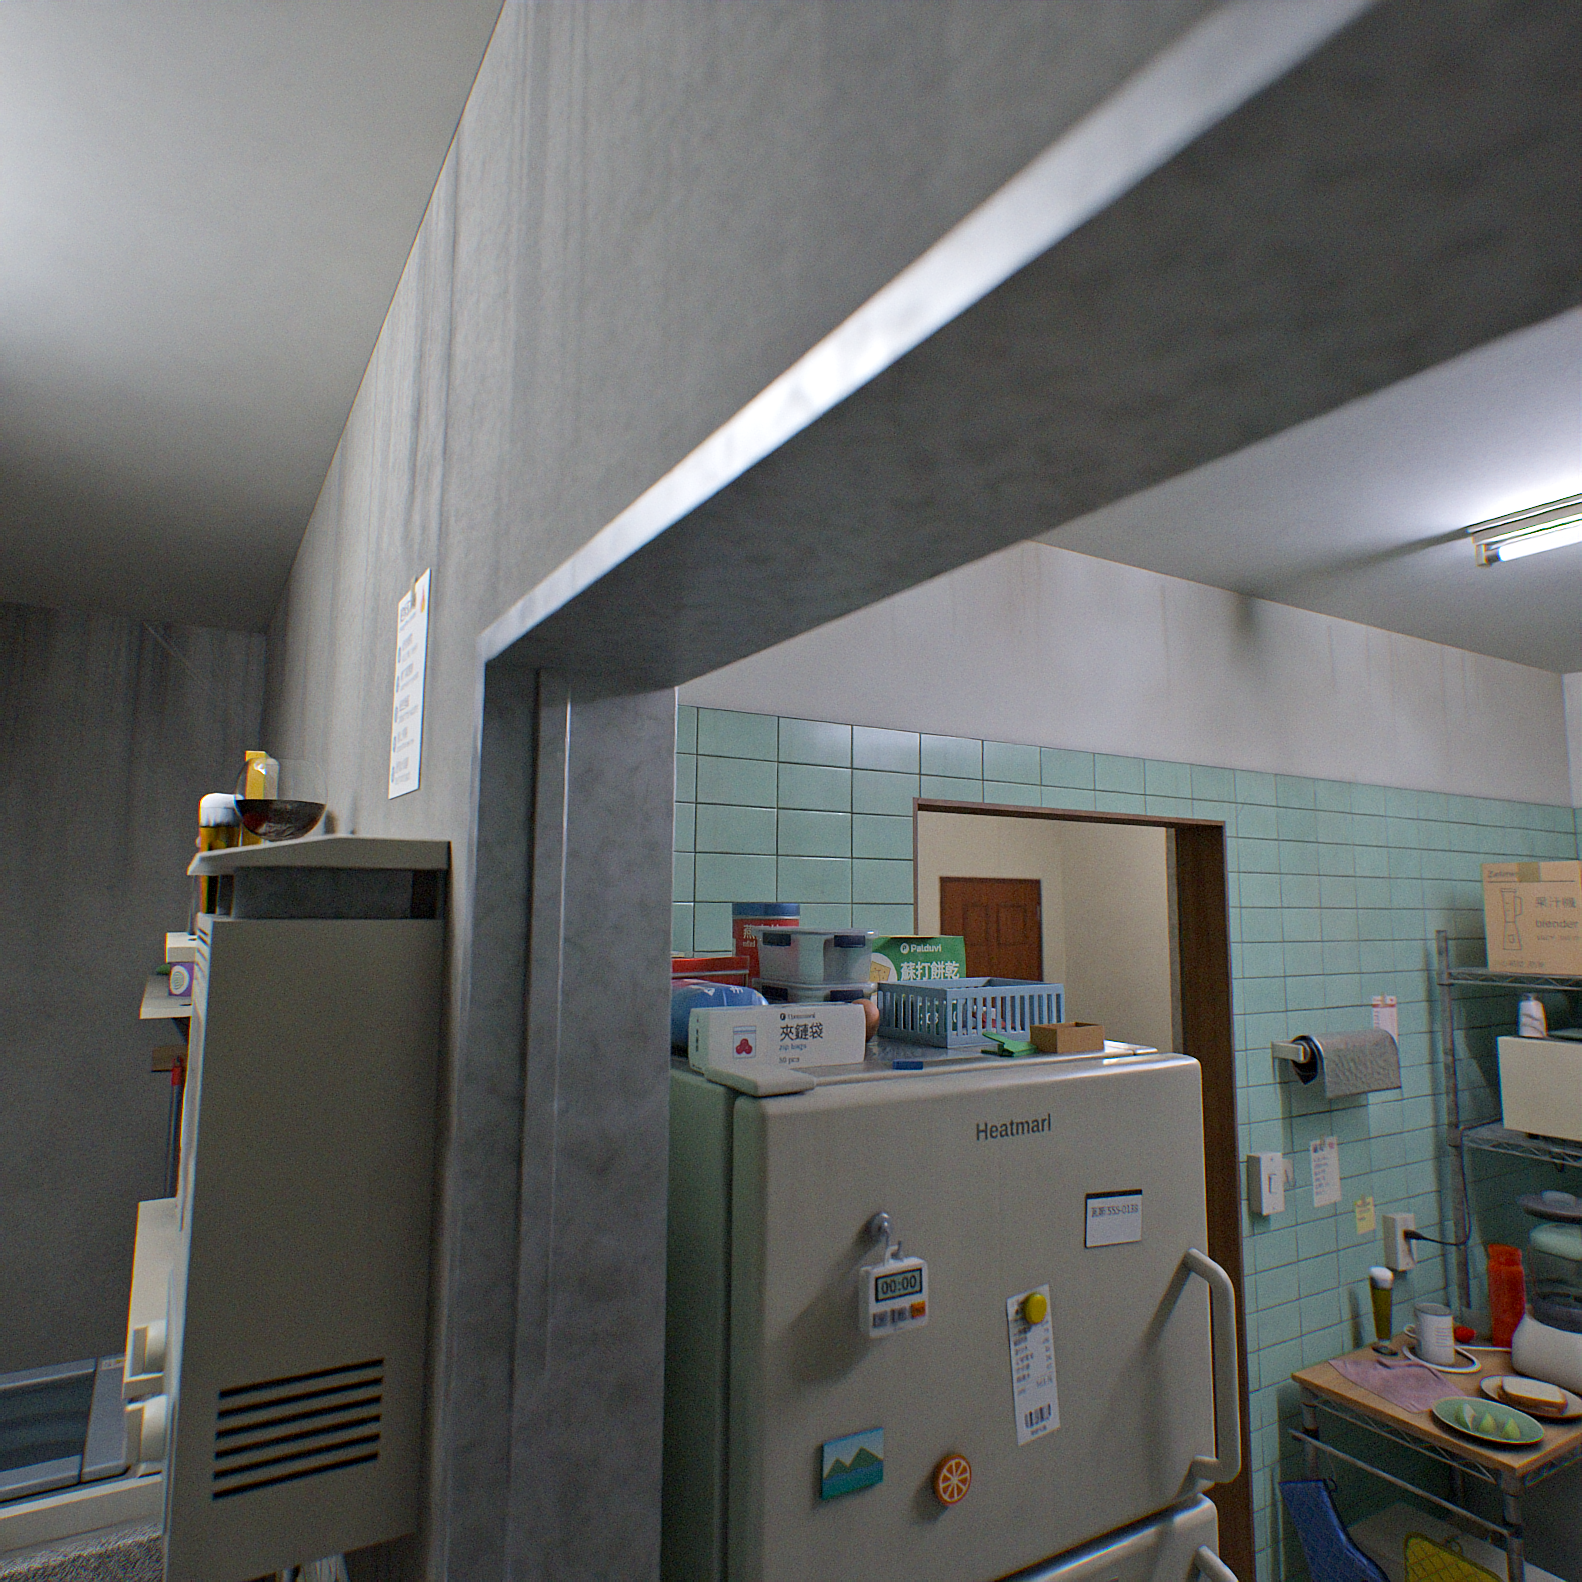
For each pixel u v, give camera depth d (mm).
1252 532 2075
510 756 770
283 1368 749
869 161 364
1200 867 2404
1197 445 397
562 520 640
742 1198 913
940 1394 972
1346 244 276
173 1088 2636
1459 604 2551
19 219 1151
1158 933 6524
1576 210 262
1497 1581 1861
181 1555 708
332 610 1626
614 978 795
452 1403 708
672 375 504
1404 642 2831
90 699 2705
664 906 822
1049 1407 1038
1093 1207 1092
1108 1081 1122
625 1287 776
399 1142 803
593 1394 757
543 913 761
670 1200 1037
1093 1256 1087
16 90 968
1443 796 2857
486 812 757
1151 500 1917
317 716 1708
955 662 1998
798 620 644
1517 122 233
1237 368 340
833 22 392
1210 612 2412
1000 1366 1011
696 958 1347
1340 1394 2154
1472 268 286
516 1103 748
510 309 785
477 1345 719
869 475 427
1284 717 2521
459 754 833
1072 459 410
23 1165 2544
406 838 820
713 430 460
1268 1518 2221
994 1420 1002
